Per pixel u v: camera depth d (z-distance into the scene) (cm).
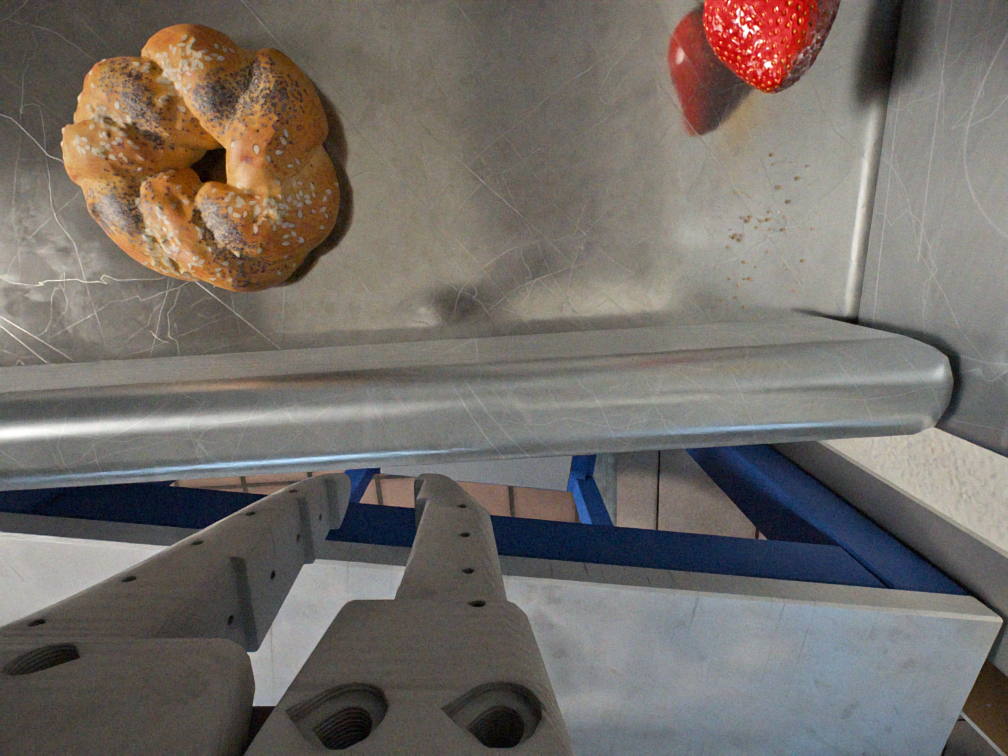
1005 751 72.3
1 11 17.4
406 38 17.8
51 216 19.3
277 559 8.2
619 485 119.0
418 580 6.6
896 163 18.1
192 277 18.8
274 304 20.4
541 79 18.3
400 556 20.7
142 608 5.9
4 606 20.1
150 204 16.7
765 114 18.7
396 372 16.2
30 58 17.8
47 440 15.5
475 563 7.0
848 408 15.6
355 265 20.0
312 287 20.2
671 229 19.8
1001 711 74.8
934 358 15.7
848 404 15.6
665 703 22.1
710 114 18.7
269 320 20.6
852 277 20.4
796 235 19.9
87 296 20.2
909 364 15.6
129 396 15.9
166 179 16.9
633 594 20.5
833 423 15.9
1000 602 21.7
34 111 18.3
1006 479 21.4
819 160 19.2
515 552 22.2
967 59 15.2
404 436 15.7
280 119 16.0
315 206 17.5
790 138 18.9
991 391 15.1
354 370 16.5
